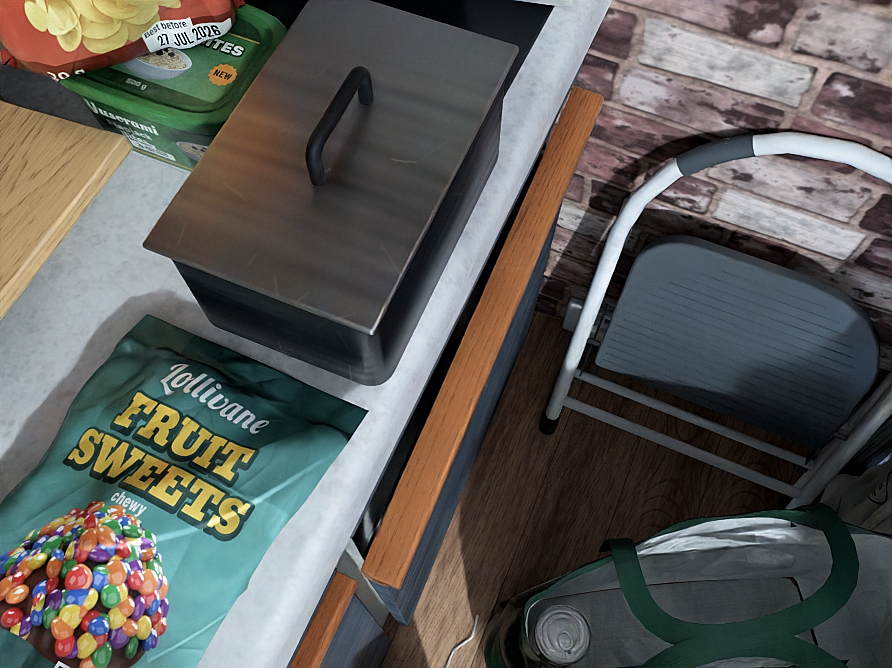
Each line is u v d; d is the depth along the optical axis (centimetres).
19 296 41.9
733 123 84.8
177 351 39.2
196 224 34.3
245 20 42.1
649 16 77.8
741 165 89.4
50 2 35.5
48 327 41.1
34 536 33.6
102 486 33.9
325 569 37.4
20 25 36.8
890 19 68.4
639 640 114.8
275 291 32.9
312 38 39.0
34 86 48.0
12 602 32.5
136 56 40.2
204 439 35.8
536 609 116.6
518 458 126.8
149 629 32.0
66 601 31.6
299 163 35.7
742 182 91.6
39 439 38.5
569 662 103.6
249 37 41.5
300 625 36.8
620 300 103.1
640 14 78.1
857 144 79.6
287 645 35.9
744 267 92.7
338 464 37.9
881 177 80.1
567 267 122.1
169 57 40.9
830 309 92.0
